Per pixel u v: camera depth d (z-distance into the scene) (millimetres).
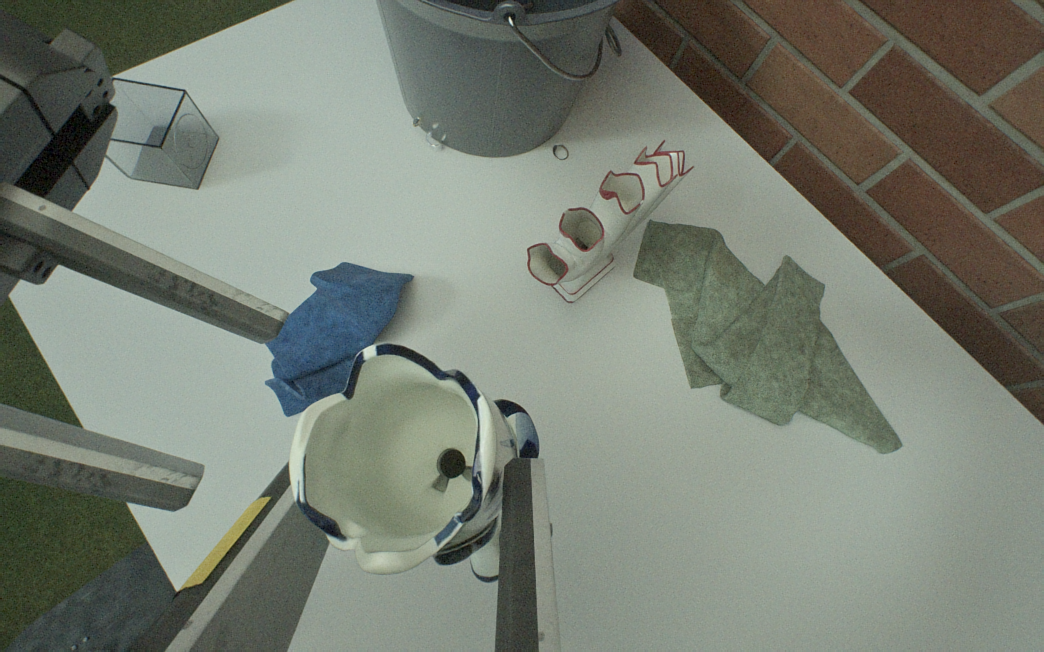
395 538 93
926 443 548
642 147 644
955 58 514
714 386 542
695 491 501
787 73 660
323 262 540
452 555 114
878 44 559
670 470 506
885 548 504
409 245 558
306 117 601
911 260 678
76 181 128
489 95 497
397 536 97
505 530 87
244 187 560
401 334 522
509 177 605
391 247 555
